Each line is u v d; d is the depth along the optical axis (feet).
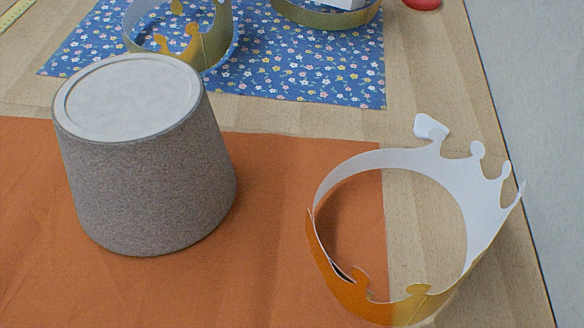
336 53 1.911
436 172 1.419
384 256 1.242
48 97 1.667
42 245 1.232
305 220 1.257
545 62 1.398
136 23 2.030
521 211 1.367
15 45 1.894
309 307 1.134
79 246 1.234
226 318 1.096
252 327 1.079
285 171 1.444
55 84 1.721
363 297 1.030
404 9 2.197
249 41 1.954
